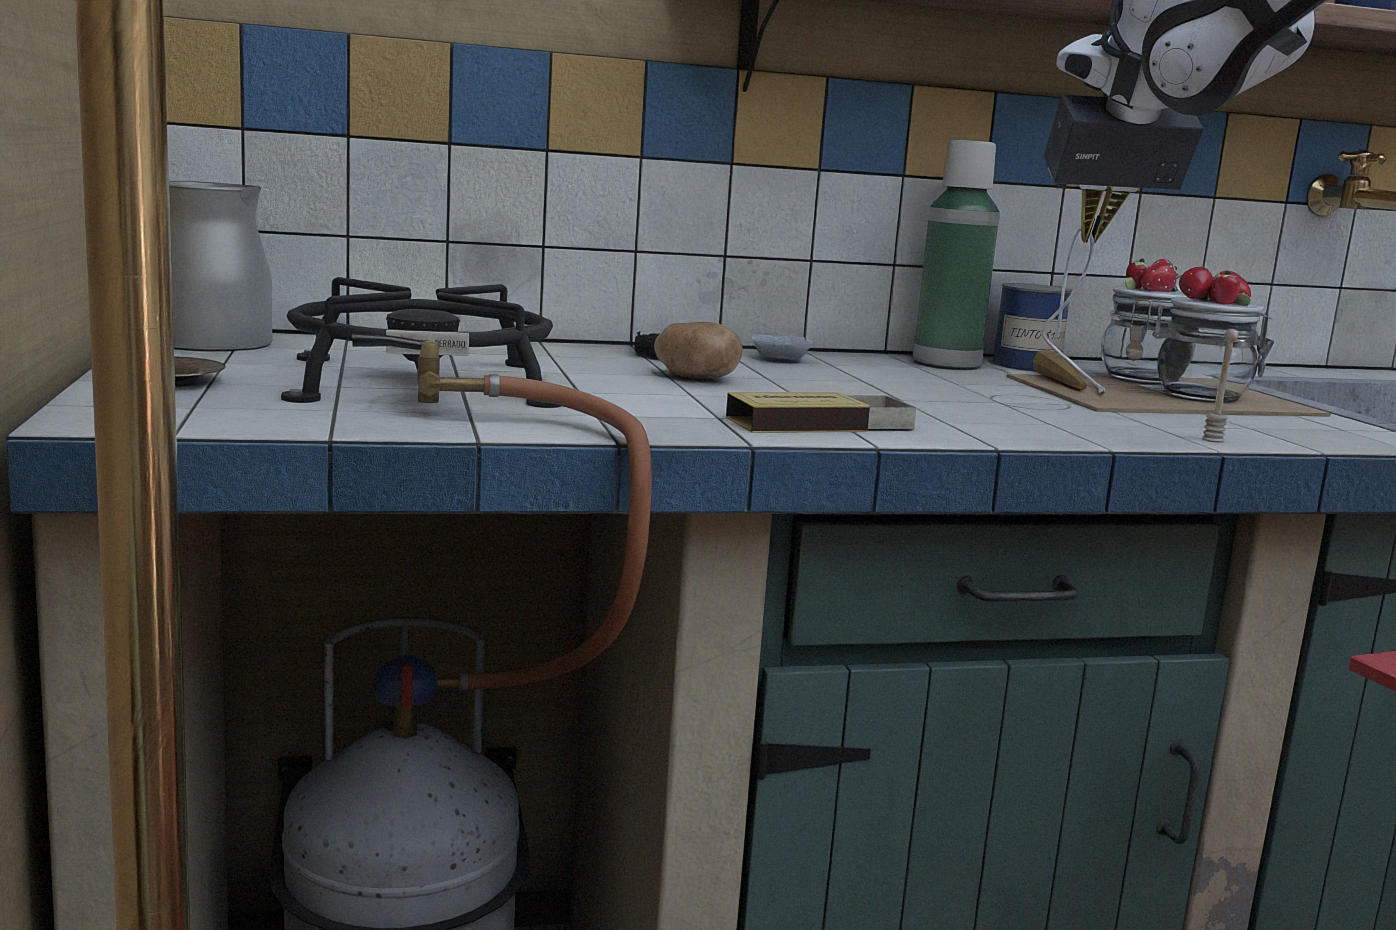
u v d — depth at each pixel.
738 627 1.188
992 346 1.740
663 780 1.229
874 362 1.618
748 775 1.231
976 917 1.335
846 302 1.674
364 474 1.013
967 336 1.593
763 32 1.570
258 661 1.613
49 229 1.152
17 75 1.048
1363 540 1.333
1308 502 1.236
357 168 1.490
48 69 1.145
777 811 1.245
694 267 1.614
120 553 0.387
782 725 1.222
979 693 1.267
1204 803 1.379
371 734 1.421
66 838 1.086
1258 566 1.312
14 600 1.052
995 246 1.596
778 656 1.240
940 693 1.256
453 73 1.489
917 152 1.646
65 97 1.207
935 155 1.653
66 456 0.957
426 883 1.332
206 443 0.979
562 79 1.519
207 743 1.455
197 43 1.418
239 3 1.425
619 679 1.456
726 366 1.361
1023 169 1.687
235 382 1.202
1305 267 1.826
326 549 1.599
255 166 1.463
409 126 1.492
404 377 1.288
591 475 1.058
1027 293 1.621
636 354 1.546
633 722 1.375
